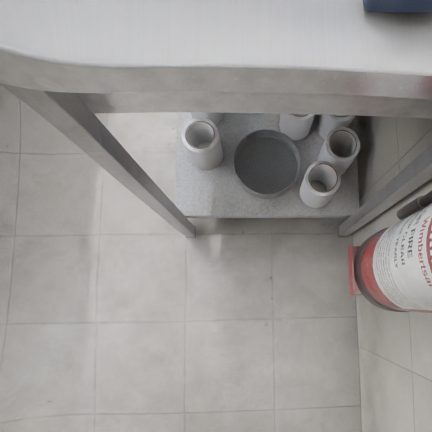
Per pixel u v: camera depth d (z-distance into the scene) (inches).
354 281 23.08
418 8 10.78
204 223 44.88
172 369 42.40
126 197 44.58
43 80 11.18
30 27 10.35
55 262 42.94
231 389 42.60
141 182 23.83
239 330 43.53
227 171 39.46
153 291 43.38
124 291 43.13
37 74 10.95
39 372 41.21
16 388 40.85
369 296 21.90
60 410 40.85
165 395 41.96
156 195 27.39
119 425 41.13
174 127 46.15
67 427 40.68
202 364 42.72
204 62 10.64
